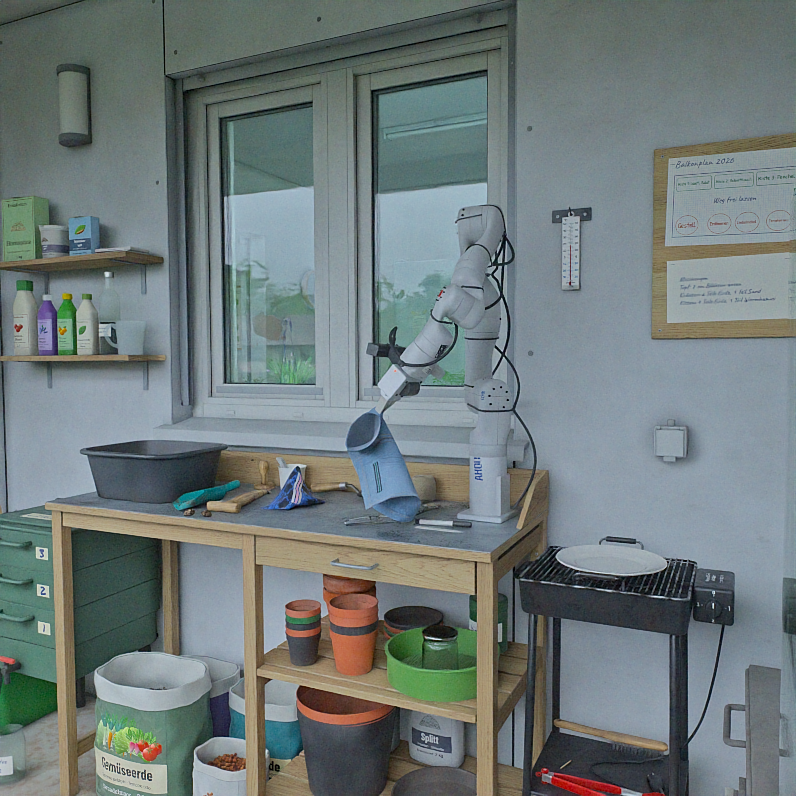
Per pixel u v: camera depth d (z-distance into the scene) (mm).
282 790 1840
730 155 1698
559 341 1901
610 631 1882
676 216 1754
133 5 2458
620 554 1694
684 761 1702
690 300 1750
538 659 1889
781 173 1655
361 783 1770
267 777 1924
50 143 2658
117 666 2181
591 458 1881
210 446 2213
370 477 1658
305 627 1762
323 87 2277
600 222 1842
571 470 1905
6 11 2638
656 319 1786
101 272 2582
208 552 2438
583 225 1860
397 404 2222
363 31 2104
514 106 1965
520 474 1925
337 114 2260
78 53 2577
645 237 1798
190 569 2476
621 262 1825
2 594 2221
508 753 2019
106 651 2263
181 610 2502
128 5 2468
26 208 2564
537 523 1810
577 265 1861
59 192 2651
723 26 1701
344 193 2263
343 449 2138
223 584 2418
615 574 1511
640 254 1805
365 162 2254
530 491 1770
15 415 2813
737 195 1696
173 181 2463
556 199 1886
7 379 2822
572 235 1863
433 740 1934
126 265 2530
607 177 1829
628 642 1864
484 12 1990
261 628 1784
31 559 2157
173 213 2465
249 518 1801
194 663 2159
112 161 2534
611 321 1842
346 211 2263
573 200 1868
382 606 2165
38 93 2672
